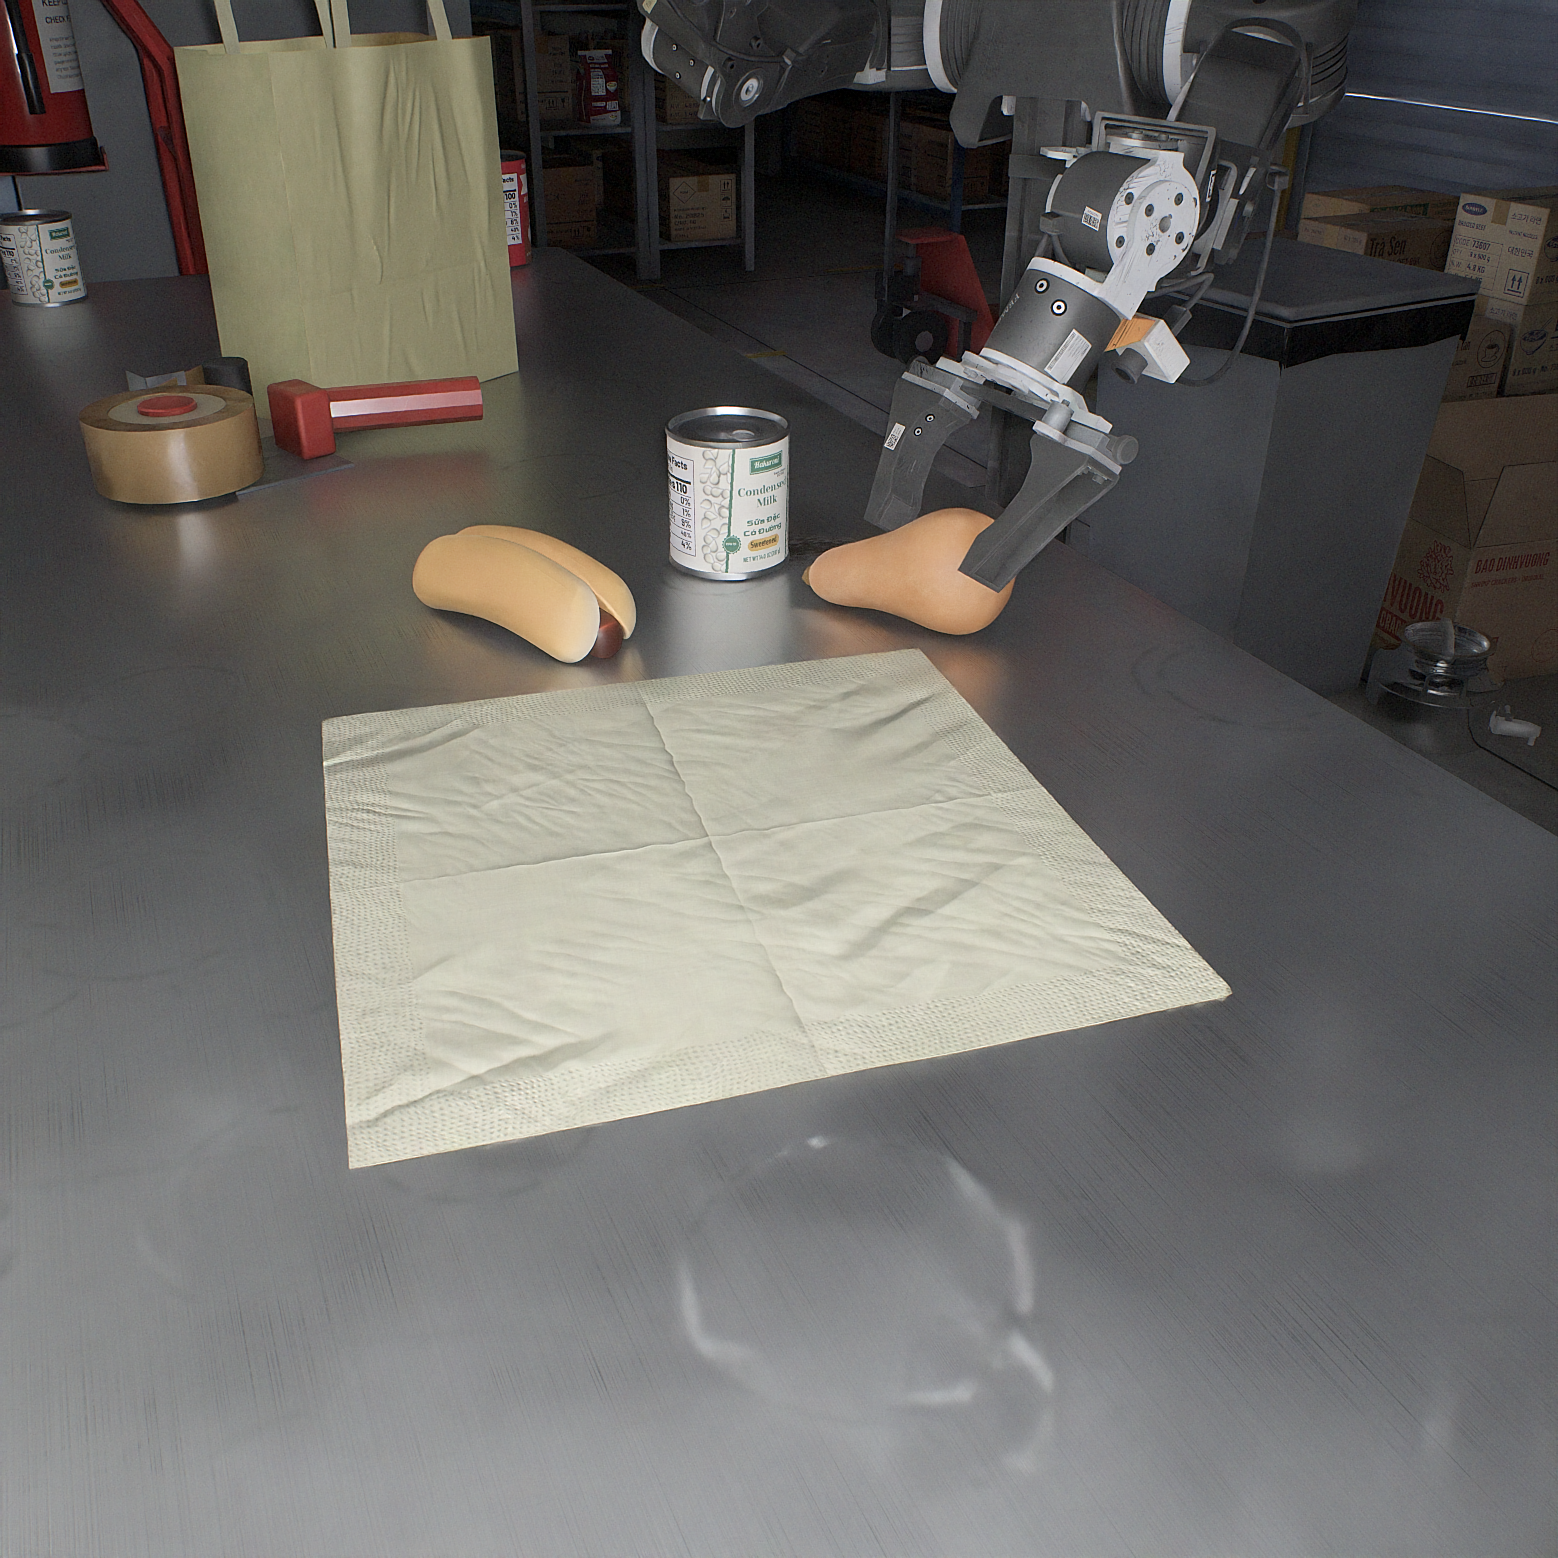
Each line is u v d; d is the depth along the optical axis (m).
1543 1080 0.499
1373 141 5.190
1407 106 5.028
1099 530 2.749
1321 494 2.463
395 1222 0.443
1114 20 1.058
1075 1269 0.429
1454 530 2.667
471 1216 0.445
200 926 0.572
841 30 1.104
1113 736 0.710
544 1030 0.519
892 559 0.793
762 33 1.087
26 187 2.232
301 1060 0.505
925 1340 0.407
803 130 8.075
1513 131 4.676
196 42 2.237
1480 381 4.003
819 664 0.775
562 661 0.775
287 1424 0.383
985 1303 0.418
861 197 7.739
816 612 0.836
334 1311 0.414
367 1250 0.433
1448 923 0.578
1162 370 0.800
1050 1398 0.391
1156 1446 0.379
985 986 0.541
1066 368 0.751
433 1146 0.469
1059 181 0.759
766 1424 0.384
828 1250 0.434
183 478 0.968
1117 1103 0.489
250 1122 0.479
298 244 1.061
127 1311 0.413
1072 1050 0.512
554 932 0.569
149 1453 0.375
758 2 0.998
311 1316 0.413
